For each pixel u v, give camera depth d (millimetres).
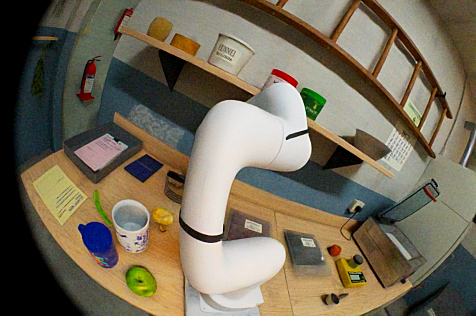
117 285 105
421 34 608
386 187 896
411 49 588
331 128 705
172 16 451
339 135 722
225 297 206
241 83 390
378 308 553
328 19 552
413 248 630
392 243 582
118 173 377
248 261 165
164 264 251
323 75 628
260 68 587
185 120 602
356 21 565
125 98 516
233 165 147
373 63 637
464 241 770
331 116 688
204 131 149
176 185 536
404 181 921
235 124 150
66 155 202
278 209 775
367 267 595
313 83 633
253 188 716
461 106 849
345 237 813
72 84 559
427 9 548
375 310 556
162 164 587
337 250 600
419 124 736
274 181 746
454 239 437
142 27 431
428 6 539
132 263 187
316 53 596
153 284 158
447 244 466
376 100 696
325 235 764
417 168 913
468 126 871
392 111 729
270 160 193
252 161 178
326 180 789
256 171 717
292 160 216
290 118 229
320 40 528
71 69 472
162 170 564
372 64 638
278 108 240
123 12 761
